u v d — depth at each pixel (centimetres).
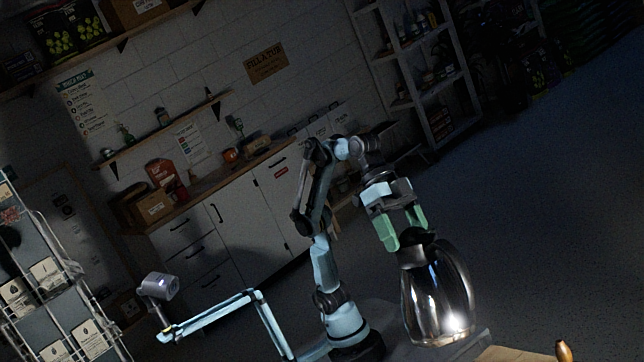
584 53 581.9
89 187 438.1
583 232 317.6
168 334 148.3
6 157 409.7
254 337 395.1
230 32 477.0
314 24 512.3
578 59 582.0
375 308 193.1
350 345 164.9
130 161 450.2
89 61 428.6
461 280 107.4
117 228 451.0
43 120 418.4
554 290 285.3
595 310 259.0
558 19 579.2
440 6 517.4
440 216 423.8
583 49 574.6
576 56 586.8
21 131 412.4
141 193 433.0
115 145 443.7
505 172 437.6
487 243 356.8
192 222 416.5
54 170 422.0
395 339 171.8
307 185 457.6
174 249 412.4
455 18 540.7
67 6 405.6
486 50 529.3
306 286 427.6
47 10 397.6
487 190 424.7
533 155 440.7
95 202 441.3
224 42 475.5
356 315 164.7
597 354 235.7
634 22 612.7
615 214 318.2
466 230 385.1
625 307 251.7
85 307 220.5
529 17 595.1
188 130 468.8
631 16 599.1
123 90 442.2
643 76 475.3
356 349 166.3
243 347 389.8
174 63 458.1
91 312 221.6
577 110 478.5
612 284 268.8
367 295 371.3
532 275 305.0
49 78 412.7
